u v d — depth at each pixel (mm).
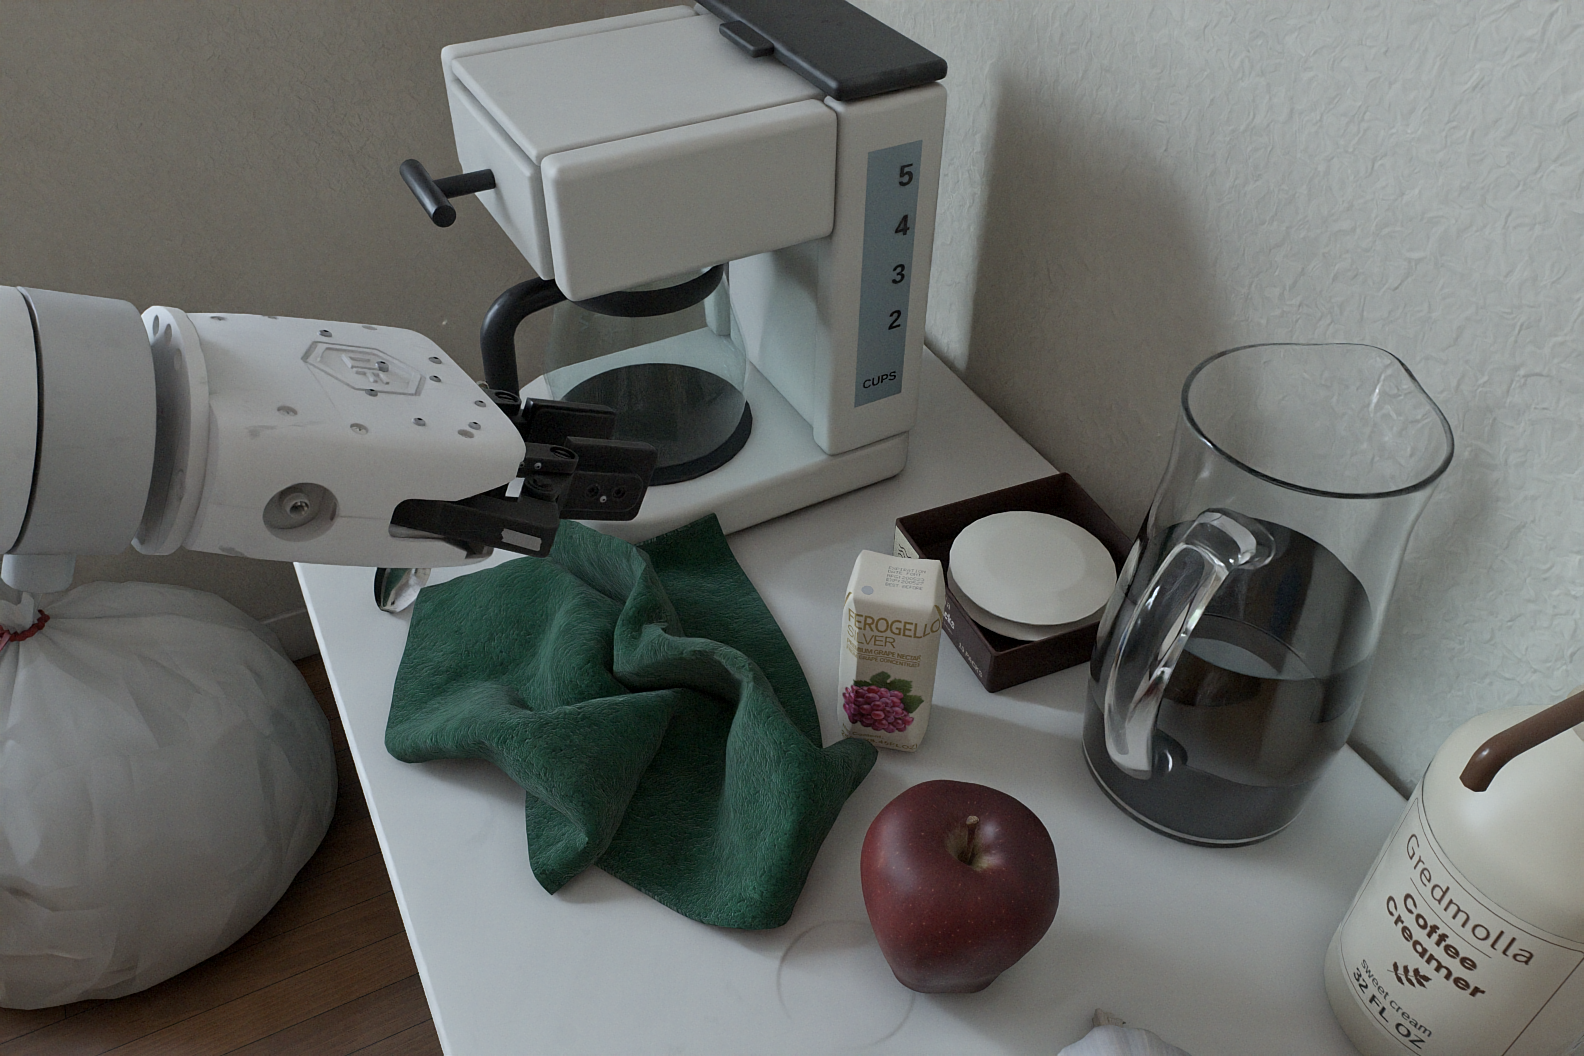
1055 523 709
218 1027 1293
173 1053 1271
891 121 610
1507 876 408
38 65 1139
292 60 1236
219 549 363
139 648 1218
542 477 432
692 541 707
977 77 769
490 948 535
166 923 1235
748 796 553
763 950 536
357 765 609
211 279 1329
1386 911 469
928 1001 520
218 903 1255
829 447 730
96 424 331
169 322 362
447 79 650
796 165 598
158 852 1191
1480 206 492
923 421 825
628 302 650
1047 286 768
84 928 1186
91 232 1246
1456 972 442
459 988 521
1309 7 537
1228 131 599
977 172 800
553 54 639
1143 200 667
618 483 464
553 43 651
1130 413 731
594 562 658
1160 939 543
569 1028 509
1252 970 532
